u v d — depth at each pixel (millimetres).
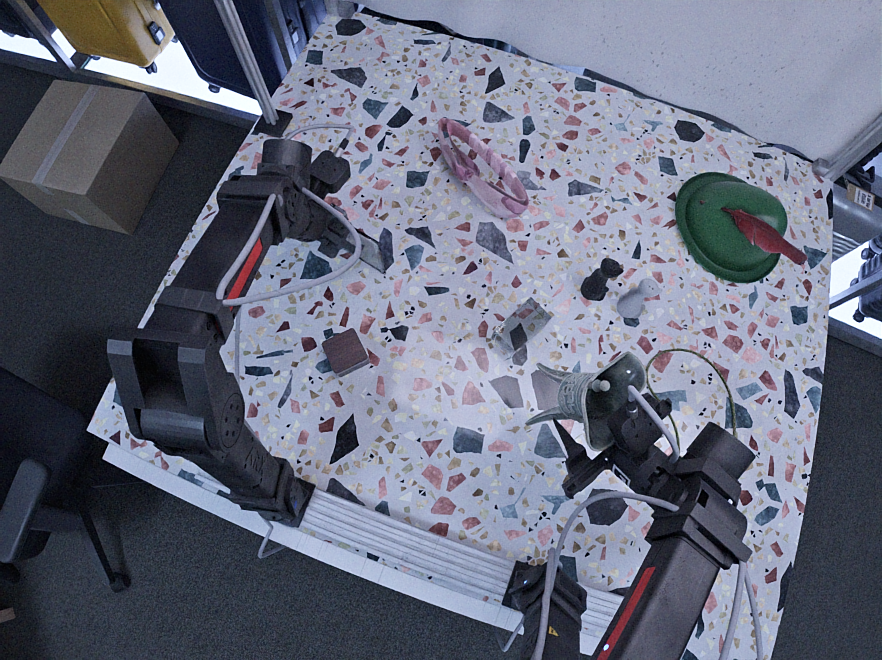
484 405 816
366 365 832
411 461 785
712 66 907
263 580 1499
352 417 804
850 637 1447
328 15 1086
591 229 924
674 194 955
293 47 1565
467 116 999
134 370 368
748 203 822
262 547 707
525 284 885
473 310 867
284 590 1492
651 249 914
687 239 919
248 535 1542
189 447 404
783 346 861
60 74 2002
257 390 813
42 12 1834
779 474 787
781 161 995
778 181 977
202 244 454
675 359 848
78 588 1455
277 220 525
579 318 867
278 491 608
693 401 825
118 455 773
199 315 392
